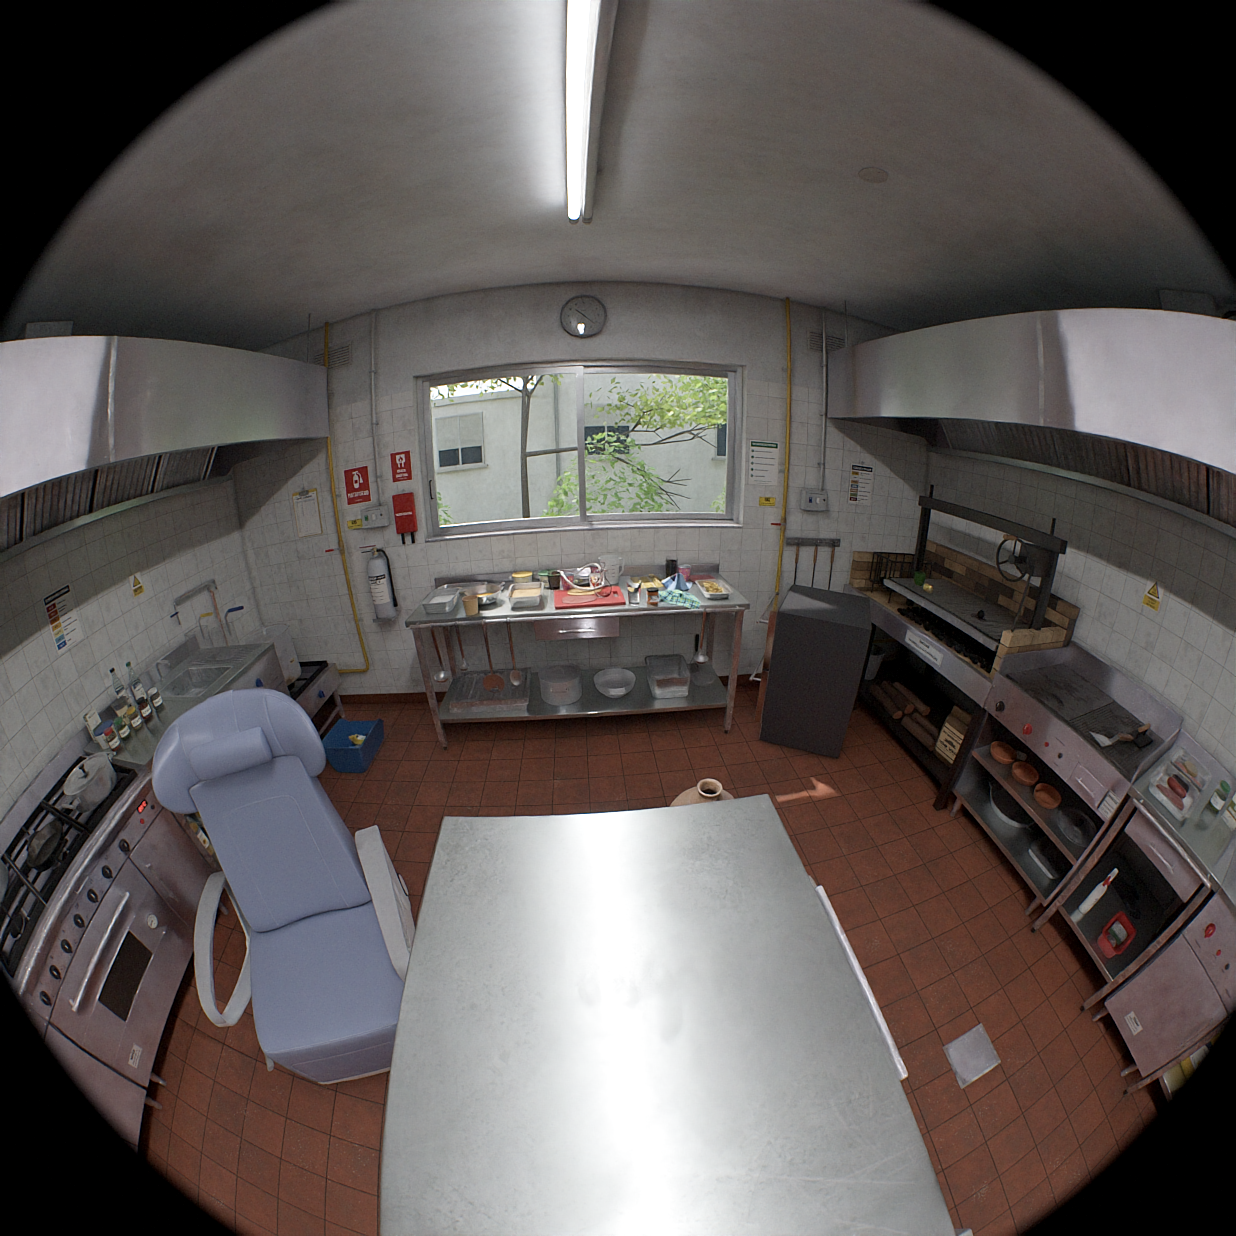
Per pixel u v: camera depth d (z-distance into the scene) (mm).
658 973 246
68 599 825
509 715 2570
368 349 2030
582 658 3107
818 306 2180
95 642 1034
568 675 2680
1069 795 1323
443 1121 132
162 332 893
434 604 2262
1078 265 561
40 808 473
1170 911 577
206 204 350
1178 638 871
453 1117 136
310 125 298
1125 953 615
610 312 2155
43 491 496
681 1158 122
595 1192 100
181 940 829
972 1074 672
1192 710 765
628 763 2541
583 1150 127
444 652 2969
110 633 1151
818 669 2333
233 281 893
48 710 663
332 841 1073
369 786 2248
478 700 2568
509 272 1794
